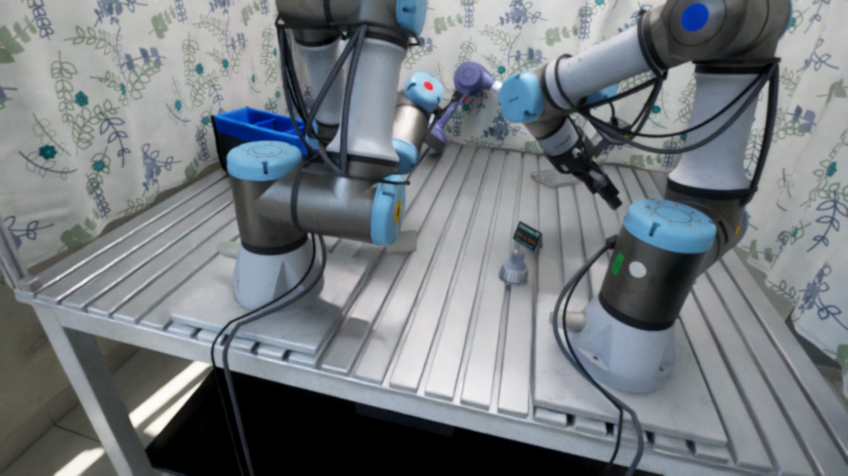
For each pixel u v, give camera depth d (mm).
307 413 1044
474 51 1188
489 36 1153
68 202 691
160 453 930
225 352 532
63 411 1232
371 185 511
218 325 569
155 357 1454
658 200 497
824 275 628
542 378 530
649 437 497
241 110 1007
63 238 701
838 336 602
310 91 1349
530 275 740
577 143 729
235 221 827
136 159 808
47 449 1152
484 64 1189
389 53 500
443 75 1229
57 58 651
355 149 501
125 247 729
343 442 986
